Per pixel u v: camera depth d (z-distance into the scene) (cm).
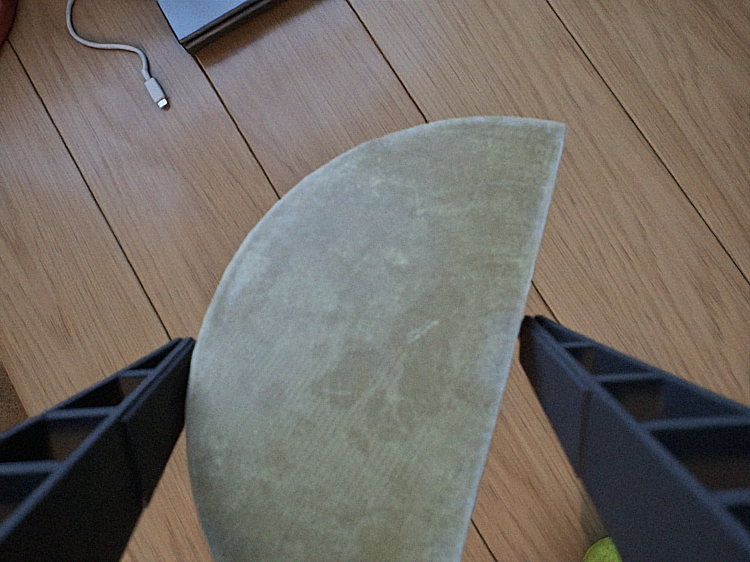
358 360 10.8
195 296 43.8
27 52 47.3
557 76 43.0
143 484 9.0
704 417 8.2
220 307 11.7
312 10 45.4
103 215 45.3
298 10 45.5
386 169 13.1
